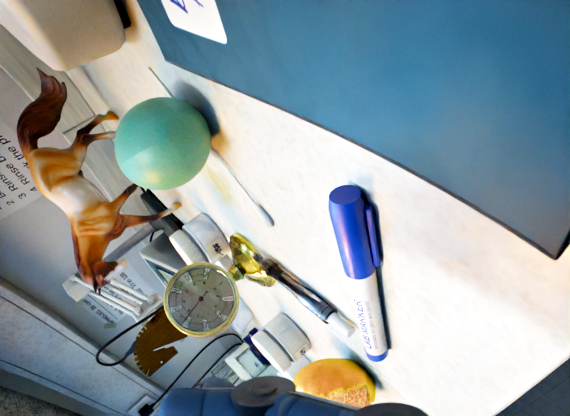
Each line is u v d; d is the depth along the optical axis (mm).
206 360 1317
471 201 97
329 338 367
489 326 158
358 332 290
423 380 261
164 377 1182
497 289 137
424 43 70
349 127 109
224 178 267
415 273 172
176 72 194
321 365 330
